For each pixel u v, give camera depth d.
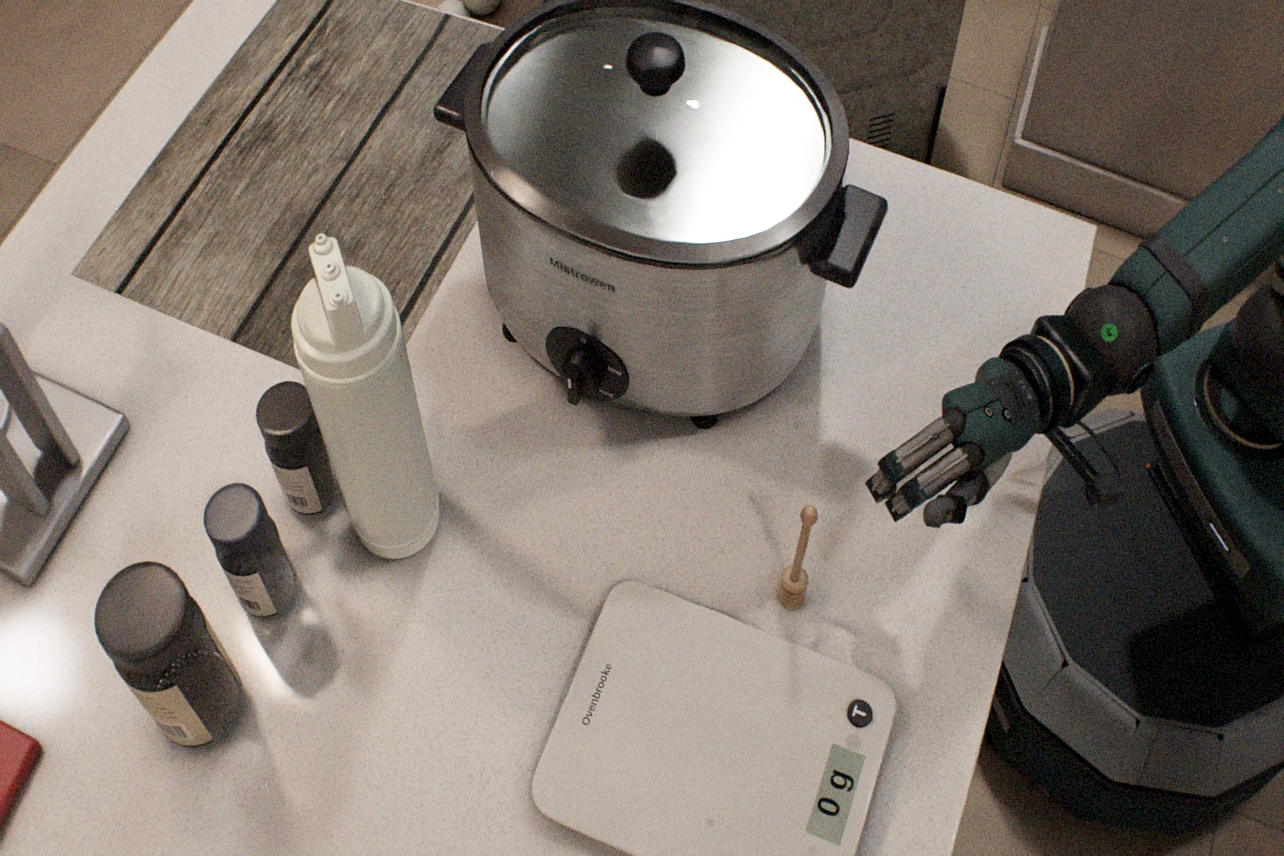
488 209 0.911
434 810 0.834
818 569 0.926
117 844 0.817
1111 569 1.667
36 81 2.545
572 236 0.848
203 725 0.823
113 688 0.875
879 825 0.828
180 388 1.008
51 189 1.124
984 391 0.841
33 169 2.410
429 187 1.116
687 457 0.975
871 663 0.888
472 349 1.027
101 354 1.026
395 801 0.837
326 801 0.836
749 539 0.939
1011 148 2.297
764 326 0.905
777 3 1.903
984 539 0.938
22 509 0.931
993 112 2.473
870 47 2.042
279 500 0.955
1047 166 2.287
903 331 1.036
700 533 0.941
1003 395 0.847
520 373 1.014
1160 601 1.642
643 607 0.891
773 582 0.921
